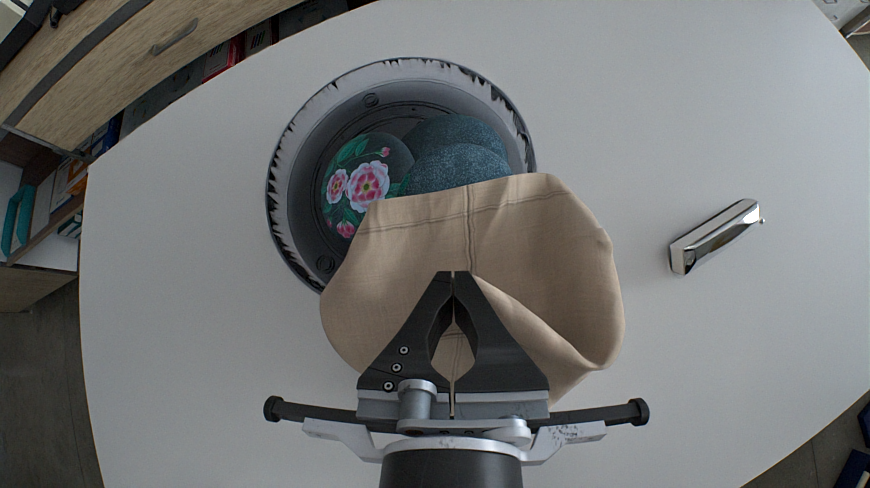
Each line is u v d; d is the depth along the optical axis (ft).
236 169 1.234
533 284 0.811
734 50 1.056
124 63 1.564
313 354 1.012
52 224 2.676
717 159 0.964
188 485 0.946
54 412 3.955
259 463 0.942
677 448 0.772
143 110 2.513
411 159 0.878
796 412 0.705
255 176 1.208
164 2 1.348
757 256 0.863
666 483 0.749
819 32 1.012
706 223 0.868
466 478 0.257
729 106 1.001
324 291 0.847
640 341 0.879
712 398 0.789
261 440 0.962
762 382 0.763
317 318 1.038
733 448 0.730
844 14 2.764
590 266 0.647
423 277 0.834
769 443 0.703
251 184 1.202
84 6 1.114
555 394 0.771
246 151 1.248
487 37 1.214
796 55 1.004
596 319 0.643
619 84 1.087
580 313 0.691
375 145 0.894
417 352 0.444
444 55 1.216
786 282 0.820
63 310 4.444
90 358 1.155
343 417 0.386
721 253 0.891
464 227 0.810
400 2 1.339
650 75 1.079
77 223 3.706
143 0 1.265
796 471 2.287
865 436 2.098
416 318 0.500
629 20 1.157
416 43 1.253
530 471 0.835
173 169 1.310
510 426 0.304
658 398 0.826
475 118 0.968
